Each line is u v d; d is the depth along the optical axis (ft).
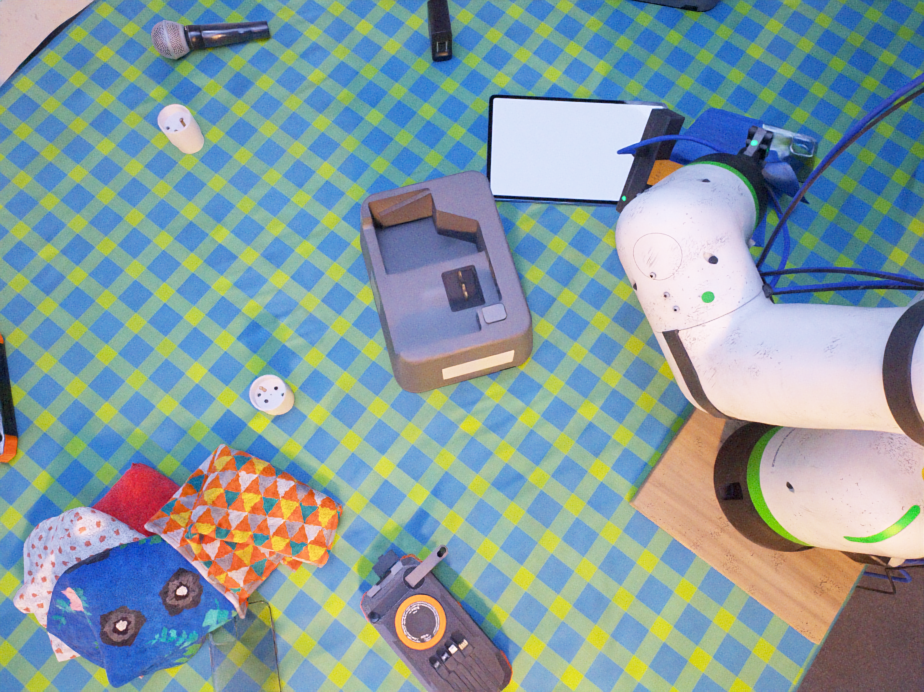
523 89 2.999
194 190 2.861
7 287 2.743
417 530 2.513
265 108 2.964
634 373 2.673
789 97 2.998
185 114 2.803
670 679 2.391
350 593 2.455
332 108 2.967
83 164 2.887
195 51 3.035
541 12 3.103
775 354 1.604
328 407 2.628
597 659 2.405
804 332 1.556
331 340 2.697
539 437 2.605
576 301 2.748
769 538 2.360
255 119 2.950
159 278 2.759
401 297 2.429
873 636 5.116
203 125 2.940
